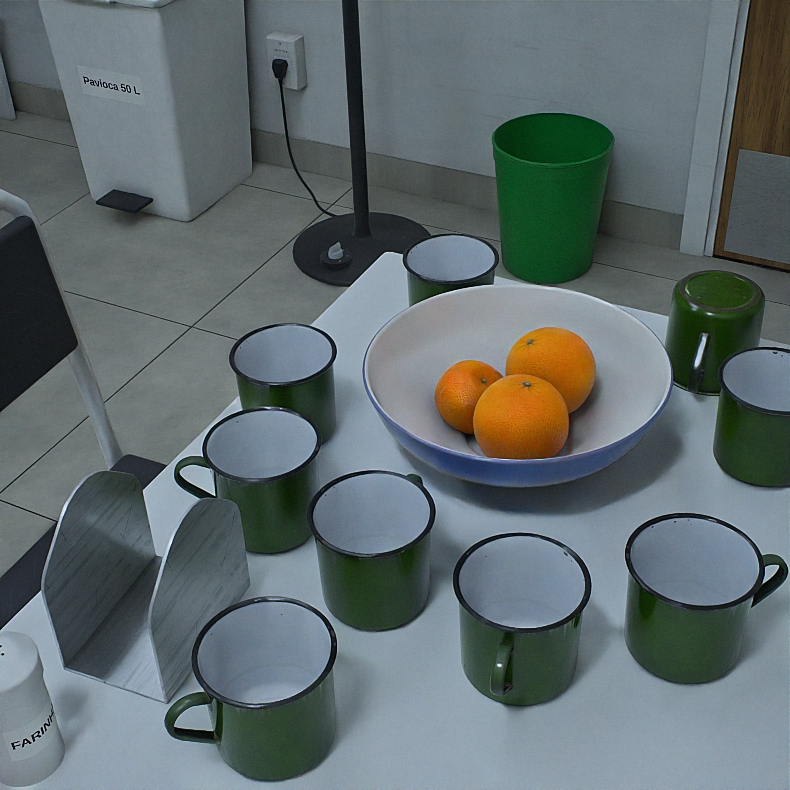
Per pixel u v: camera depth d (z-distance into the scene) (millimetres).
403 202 2957
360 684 824
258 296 2630
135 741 793
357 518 896
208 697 735
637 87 2562
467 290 1068
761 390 1005
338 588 841
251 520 902
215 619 765
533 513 956
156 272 2727
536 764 768
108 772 774
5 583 1313
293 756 748
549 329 1000
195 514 795
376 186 3027
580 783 756
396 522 896
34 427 2281
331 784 761
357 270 2662
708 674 804
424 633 859
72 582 826
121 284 2690
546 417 923
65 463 2191
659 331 1156
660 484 979
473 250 1152
